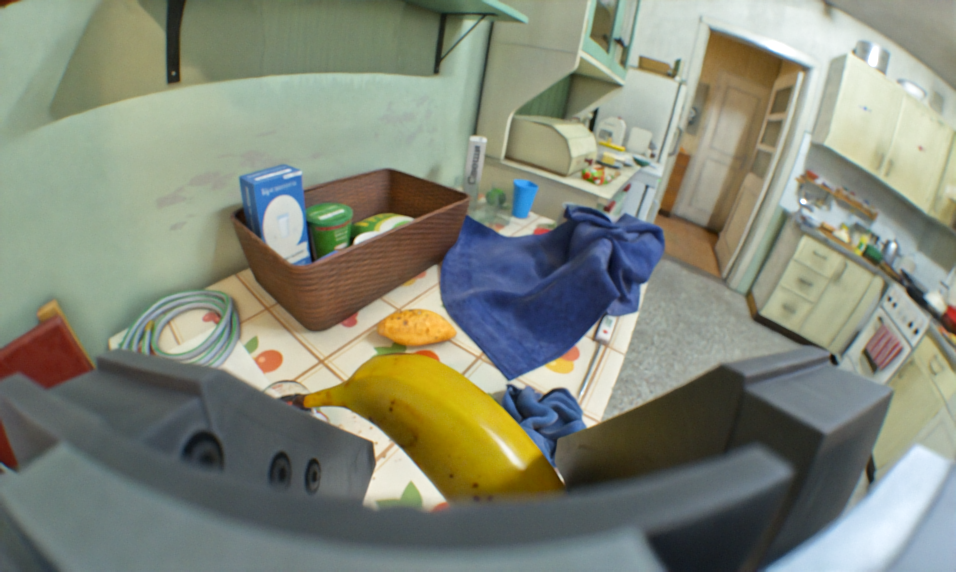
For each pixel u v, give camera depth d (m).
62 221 0.229
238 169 0.482
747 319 2.086
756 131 2.994
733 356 1.695
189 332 0.399
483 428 0.095
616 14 0.940
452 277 0.640
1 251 0.138
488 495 0.085
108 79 0.222
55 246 0.226
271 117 0.494
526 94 0.918
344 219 0.573
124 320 0.362
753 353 1.739
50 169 0.190
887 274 1.265
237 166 0.478
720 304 2.213
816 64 1.375
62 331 0.229
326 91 0.565
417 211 0.752
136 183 0.326
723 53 2.828
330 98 0.581
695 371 1.558
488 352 0.488
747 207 2.480
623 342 0.553
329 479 0.064
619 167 1.385
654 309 2.019
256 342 0.421
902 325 0.983
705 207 3.740
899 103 0.900
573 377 0.471
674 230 3.470
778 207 2.004
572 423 0.363
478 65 0.925
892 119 0.987
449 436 0.094
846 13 1.014
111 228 0.309
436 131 0.910
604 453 0.074
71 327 0.262
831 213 1.724
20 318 0.178
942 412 0.462
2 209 0.130
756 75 2.710
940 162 0.780
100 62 0.199
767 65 2.572
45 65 0.125
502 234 0.843
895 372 0.940
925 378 0.672
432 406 0.098
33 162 0.161
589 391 0.451
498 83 0.948
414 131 0.834
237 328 0.420
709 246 3.276
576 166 1.050
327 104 0.583
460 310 0.554
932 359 0.657
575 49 0.784
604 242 0.573
